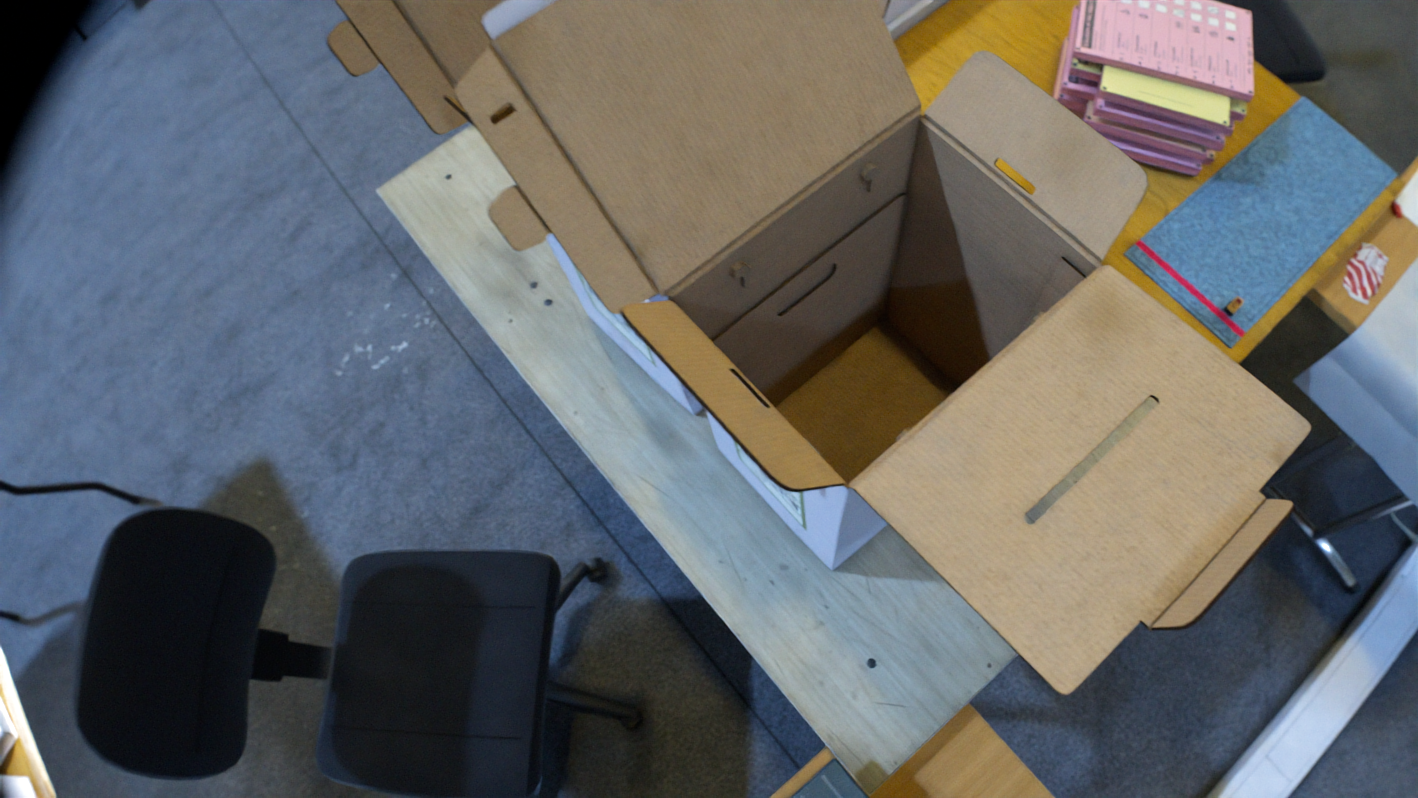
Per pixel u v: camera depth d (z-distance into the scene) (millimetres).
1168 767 1640
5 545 1871
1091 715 1682
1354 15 2377
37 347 2081
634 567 1815
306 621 1790
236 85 2385
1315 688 1638
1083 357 654
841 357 1123
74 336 2084
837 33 685
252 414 1973
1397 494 1433
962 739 993
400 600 1336
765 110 677
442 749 1252
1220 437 614
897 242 954
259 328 2060
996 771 979
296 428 1956
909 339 1127
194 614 1017
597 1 584
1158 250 1174
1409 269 1206
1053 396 643
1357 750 1630
